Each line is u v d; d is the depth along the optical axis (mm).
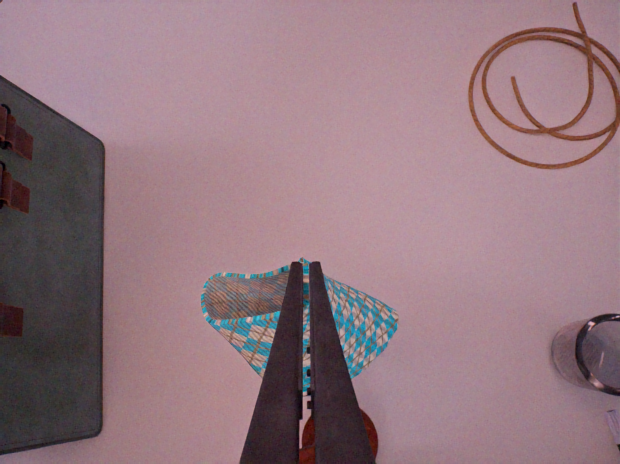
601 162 518
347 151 550
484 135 534
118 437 493
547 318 482
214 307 247
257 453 122
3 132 399
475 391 471
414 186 531
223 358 503
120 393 504
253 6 614
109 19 632
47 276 451
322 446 124
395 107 558
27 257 428
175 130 578
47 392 428
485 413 465
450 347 484
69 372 462
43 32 638
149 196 559
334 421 130
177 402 496
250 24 608
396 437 467
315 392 141
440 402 472
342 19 596
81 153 535
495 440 458
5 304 394
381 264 513
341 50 585
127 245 546
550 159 524
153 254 540
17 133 429
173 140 575
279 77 583
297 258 523
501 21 574
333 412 133
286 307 175
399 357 486
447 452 459
